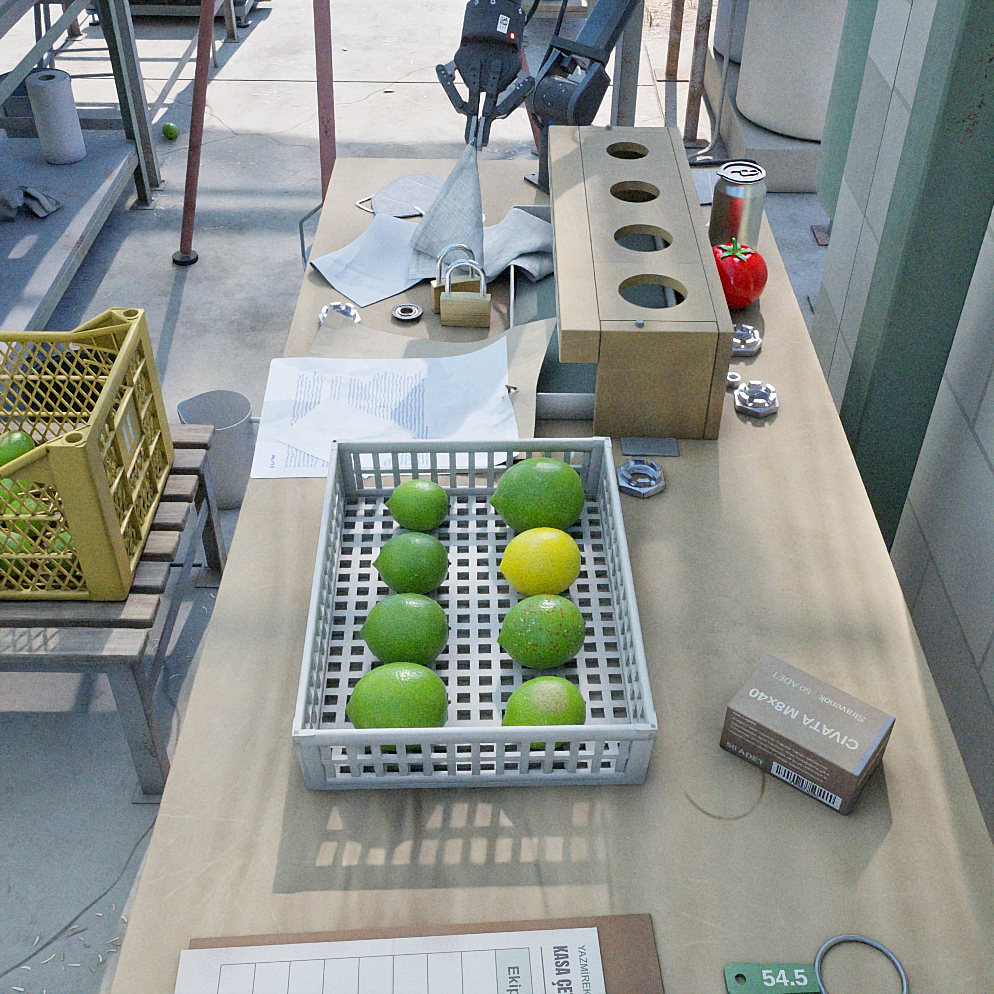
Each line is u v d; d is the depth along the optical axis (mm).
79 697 2087
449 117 4105
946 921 833
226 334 3009
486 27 1421
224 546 2305
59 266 2867
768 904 842
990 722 1324
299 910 834
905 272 1231
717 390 1223
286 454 1235
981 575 1354
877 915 836
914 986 796
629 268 1275
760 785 921
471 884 851
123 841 1863
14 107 3537
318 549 1020
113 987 789
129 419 1802
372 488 1173
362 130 4010
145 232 3427
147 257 3313
